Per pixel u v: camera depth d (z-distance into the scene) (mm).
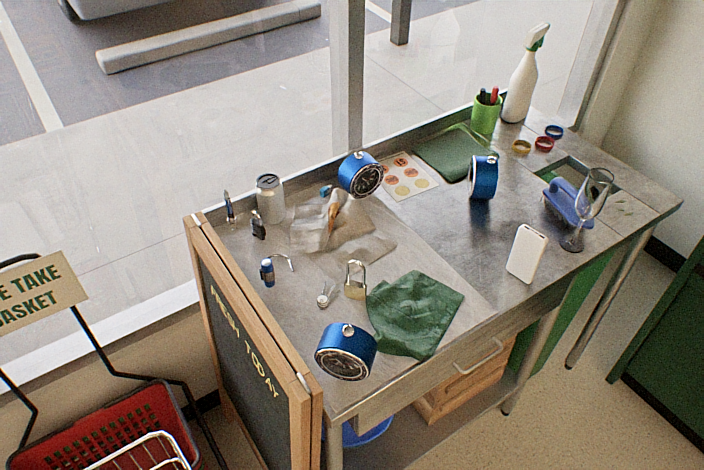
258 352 1108
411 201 1400
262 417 1329
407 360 1069
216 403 1923
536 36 1471
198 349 1679
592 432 1873
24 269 1105
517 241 1161
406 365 1061
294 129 3137
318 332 1114
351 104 1444
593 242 1300
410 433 1637
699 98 2001
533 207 1386
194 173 2851
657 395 1853
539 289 1198
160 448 1622
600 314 1779
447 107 3309
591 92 2142
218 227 1328
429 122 1567
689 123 2070
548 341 1802
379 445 1611
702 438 1798
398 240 1300
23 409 1413
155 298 1586
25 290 1137
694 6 1891
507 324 1228
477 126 1599
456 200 1404
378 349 1079
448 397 1579
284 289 1193
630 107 2251
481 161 1340
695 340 1634
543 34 1495
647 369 1844
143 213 2635
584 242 1300
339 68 1400
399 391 1099
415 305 1155
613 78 2122
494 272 1232
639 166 2326
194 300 1582
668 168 2217
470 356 1218
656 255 2429
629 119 2277
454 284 1205
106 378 1521
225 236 1306
